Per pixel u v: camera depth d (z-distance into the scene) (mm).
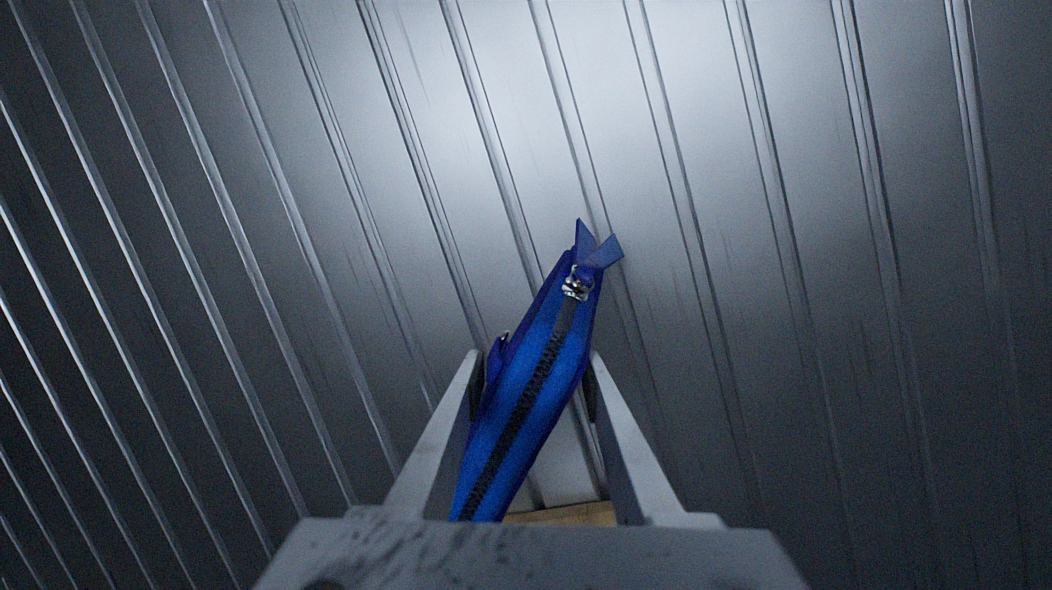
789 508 354
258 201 373
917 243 296
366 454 413
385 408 398
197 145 372
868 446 332
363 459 415
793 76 287
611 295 339
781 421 339
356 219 361
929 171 285
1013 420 315
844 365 322
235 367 418
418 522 76
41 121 392
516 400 174
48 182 405
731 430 348
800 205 303
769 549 70
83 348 443
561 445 376
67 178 401
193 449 448
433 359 378
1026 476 318
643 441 127
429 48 321
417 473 113
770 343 327
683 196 326
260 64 346
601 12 297
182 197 384
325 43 333
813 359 335
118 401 451
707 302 340
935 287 300
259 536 461
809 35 280
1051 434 308
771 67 288
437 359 377
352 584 64
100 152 388
